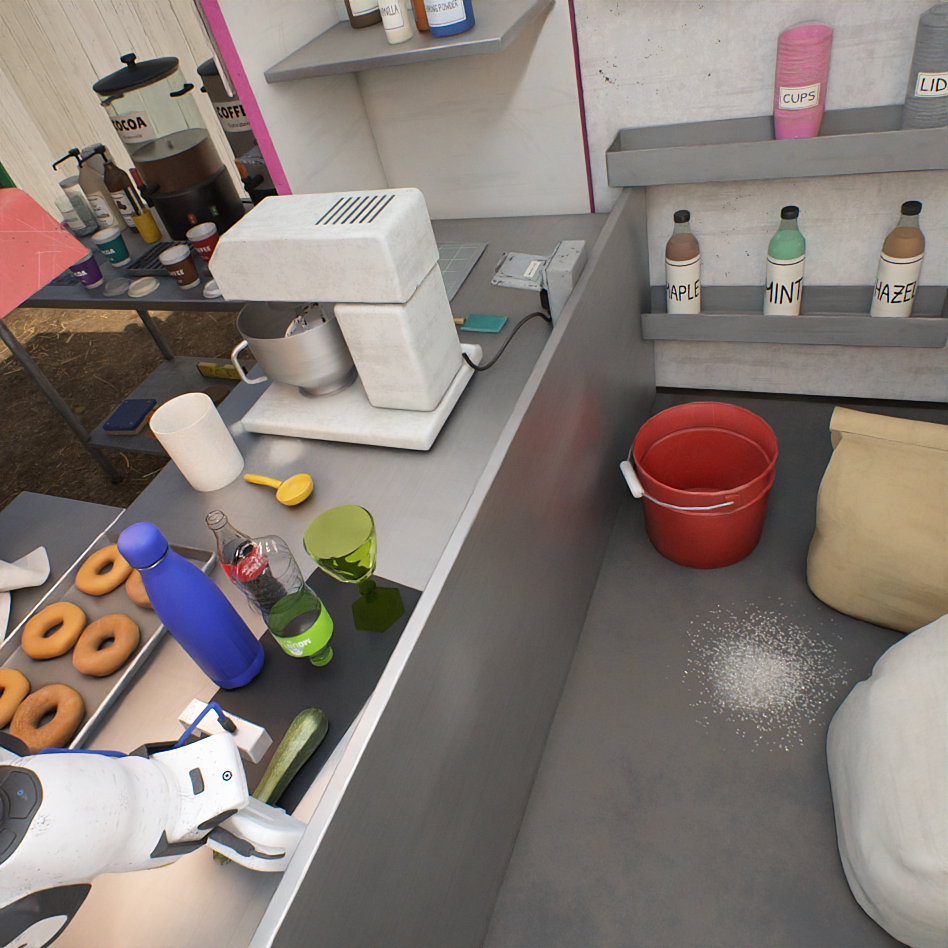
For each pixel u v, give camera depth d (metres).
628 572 1.502
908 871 0.879
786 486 1.573
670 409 1.480
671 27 1.312
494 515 0.936
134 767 0.592
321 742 0.816
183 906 0.722
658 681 1.316
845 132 1.325
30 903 0.513
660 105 1.410
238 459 1.203
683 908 1.057
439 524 1.022
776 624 1.346
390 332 1.054
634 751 1.235
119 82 1.865
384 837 0.750
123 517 1.191
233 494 1.171
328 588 0.979
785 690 1.254
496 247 1.583
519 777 1.155
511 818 1.140
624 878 1.101
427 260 1.058
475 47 1.155
